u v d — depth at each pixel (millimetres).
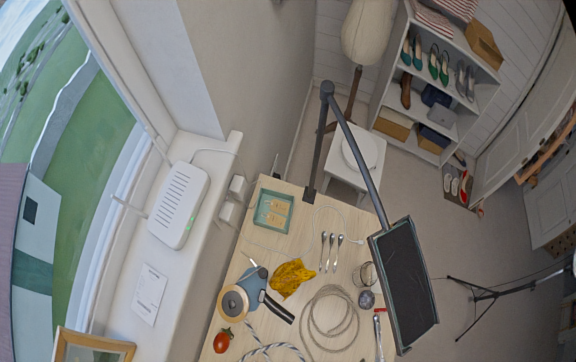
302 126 1798
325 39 1503
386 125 1552
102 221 517
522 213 1147
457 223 1333
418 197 1466
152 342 402
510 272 1024
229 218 591
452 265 1237
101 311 403
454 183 1425
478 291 1099
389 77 1158
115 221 436
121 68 338
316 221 769
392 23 1117
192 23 295
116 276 450
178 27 286
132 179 468
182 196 477
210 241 595
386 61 1268
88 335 287
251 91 618
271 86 789
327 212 775
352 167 988
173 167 506
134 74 377
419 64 1014
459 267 1216
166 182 495
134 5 256
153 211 474
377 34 779
